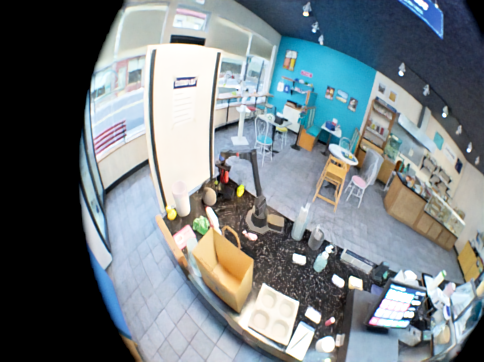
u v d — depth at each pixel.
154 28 0.839
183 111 0.722
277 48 5.055
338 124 5.338
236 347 0.737
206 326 0.755
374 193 3.971
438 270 1.860
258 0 2.221
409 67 2.224
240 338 0.821
